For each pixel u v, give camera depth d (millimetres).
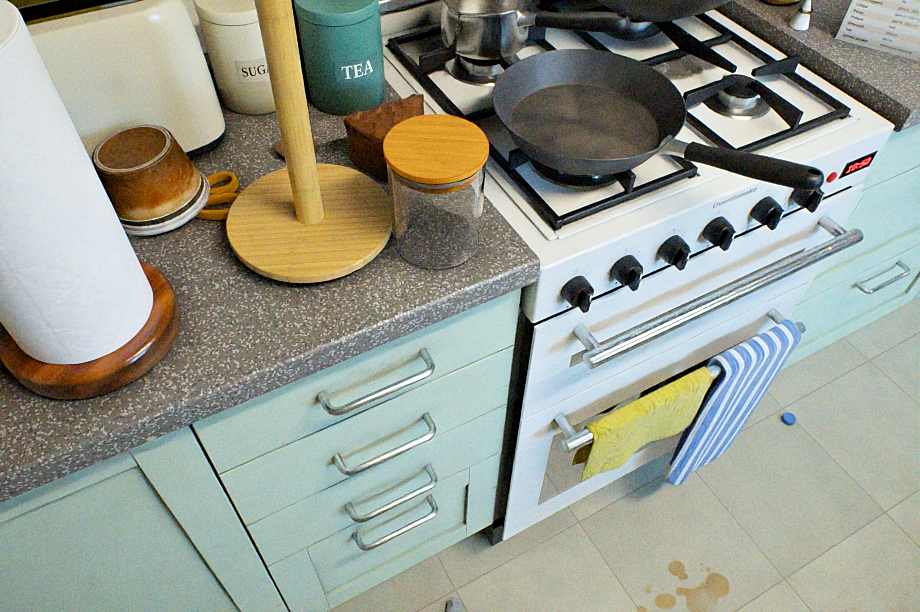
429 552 1309
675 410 1155
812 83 1060
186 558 912
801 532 1528
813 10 1154
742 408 1317
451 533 1297
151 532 832
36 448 620
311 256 745
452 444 1045
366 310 728
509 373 980
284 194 804
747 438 1676
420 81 1048
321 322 717
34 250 539
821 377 1793
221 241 790
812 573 1471
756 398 1310
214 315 721
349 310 728
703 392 1164
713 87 978
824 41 1091
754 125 989
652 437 1208
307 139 694
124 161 750
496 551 1491
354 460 935
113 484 737
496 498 1337
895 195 1228
